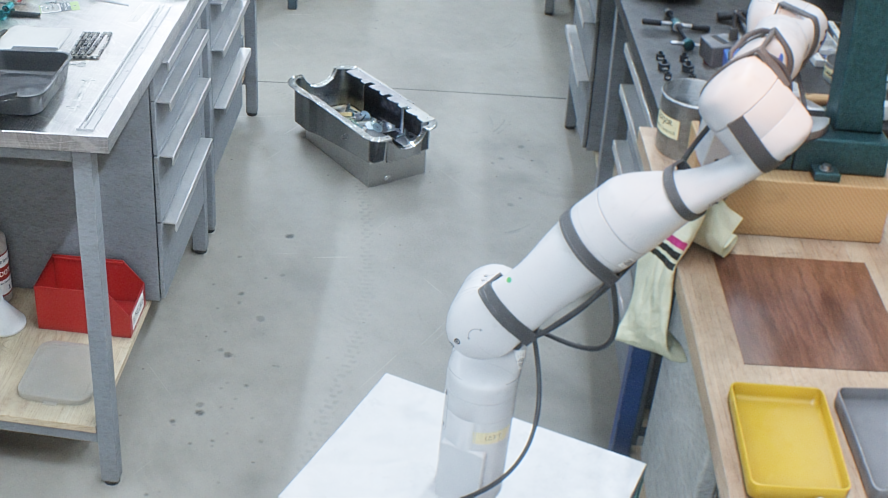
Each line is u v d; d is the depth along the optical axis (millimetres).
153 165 2819
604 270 1252
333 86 4179
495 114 4168
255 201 3742
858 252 1642
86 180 2283
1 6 2873
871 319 1489
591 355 2898
